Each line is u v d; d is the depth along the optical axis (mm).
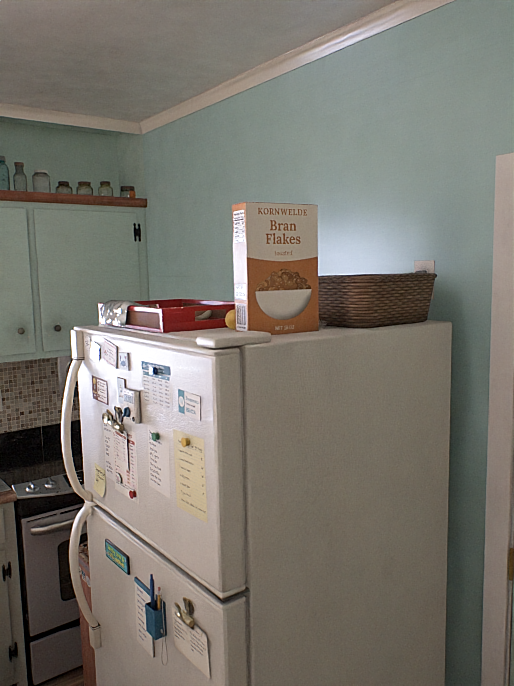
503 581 1620
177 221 2859
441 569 1673
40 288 2805
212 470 1186
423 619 1641
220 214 2564
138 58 2112
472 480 1686
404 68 1739
